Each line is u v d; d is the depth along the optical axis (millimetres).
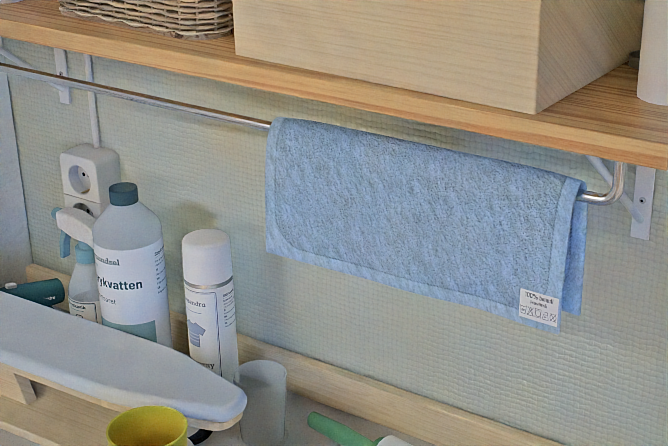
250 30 1051
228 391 1273
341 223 1064
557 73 921
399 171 1015
